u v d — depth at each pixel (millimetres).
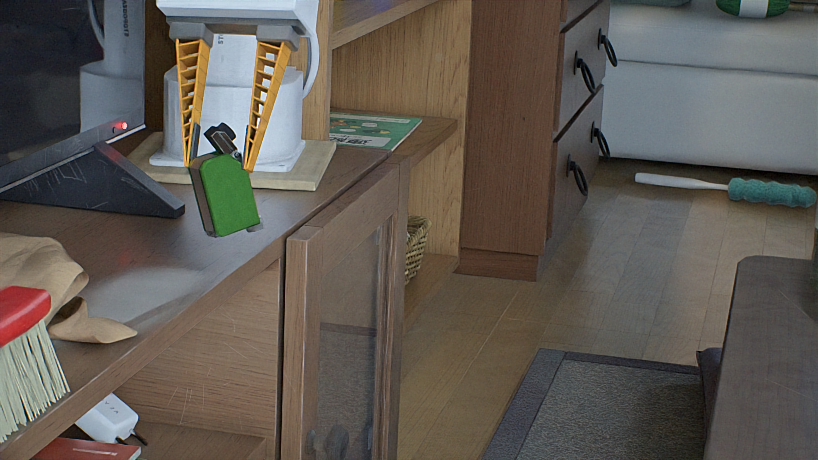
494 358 2315
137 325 1061
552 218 2674
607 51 3032
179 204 1342
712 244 2991
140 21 1402
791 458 1106
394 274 1620
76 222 1307
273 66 1149
